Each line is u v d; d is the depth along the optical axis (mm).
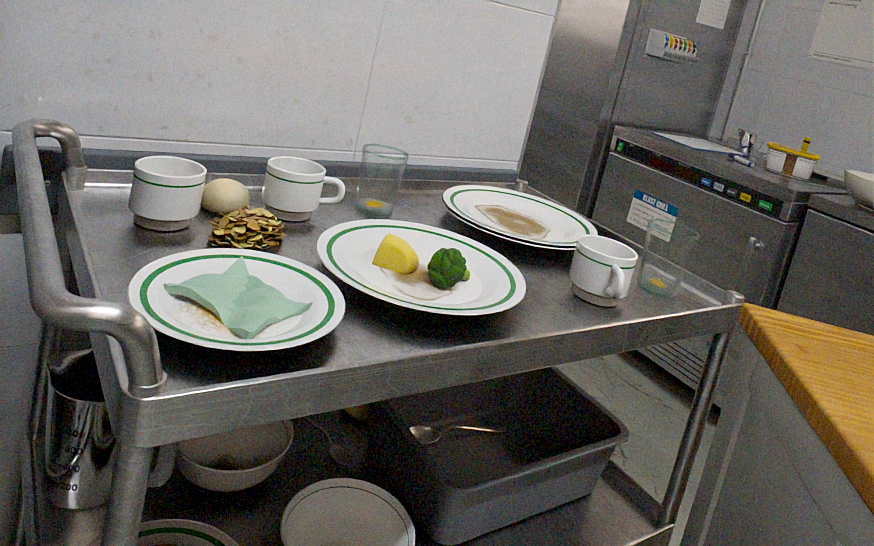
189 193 773
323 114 1073
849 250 1947
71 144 817
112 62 877
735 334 2147
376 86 1117
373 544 819
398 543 806
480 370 643
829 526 582
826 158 2692
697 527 832
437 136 1216
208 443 925
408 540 789
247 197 883
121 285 636
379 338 649
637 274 1006
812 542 601
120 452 463
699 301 953
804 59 2802
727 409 829
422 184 1168
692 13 2800
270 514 845
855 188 1992
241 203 870
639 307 879
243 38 969
